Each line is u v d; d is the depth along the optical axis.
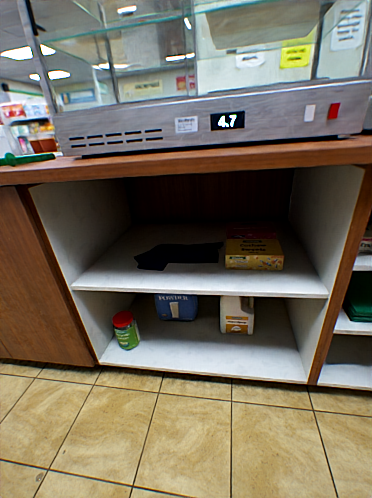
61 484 0.752
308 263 0.849
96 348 1.020
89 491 0.731
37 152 1.159
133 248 1.081
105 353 1.074
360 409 0.874
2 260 0.796
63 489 0.740
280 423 0.855
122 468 0.776
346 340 1.029
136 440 0.844
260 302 1.295
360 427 0.823
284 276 0.790
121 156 0.705
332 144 0.517
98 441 0.850
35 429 0.903
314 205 0.829
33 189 0.685
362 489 0.685
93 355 1.020
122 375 1.079
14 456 0.830
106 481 0.750
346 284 0.656
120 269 0.922
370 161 0.469
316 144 0.545
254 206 1.221
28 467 0.798
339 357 0.959
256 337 1.086
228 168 0.518
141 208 1.328
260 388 0.974
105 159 0.659
